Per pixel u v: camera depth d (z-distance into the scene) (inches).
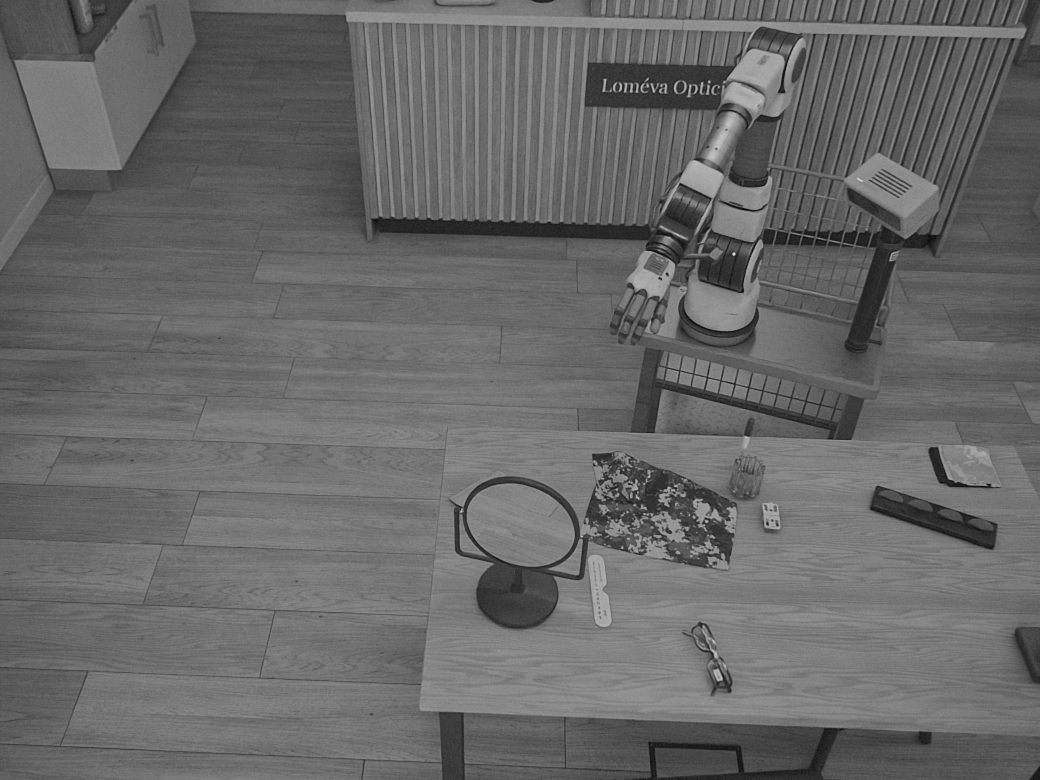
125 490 119.62
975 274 152.01
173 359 136.66
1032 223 162.08
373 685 101.17
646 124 143.02
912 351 139.00
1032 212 164.41
